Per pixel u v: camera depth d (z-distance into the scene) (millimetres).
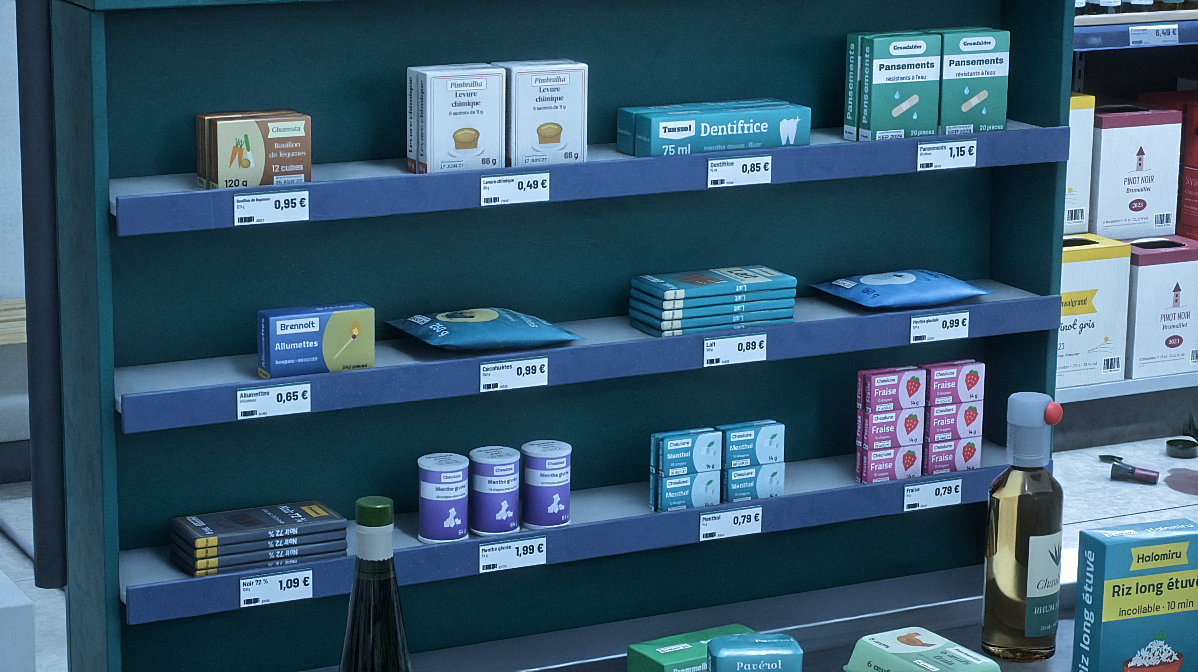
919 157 3042
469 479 3036
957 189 3252
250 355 2879
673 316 2961
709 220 3107
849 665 2852
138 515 2868
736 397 3171
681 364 2960
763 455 3050
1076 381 6999
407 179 2770
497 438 3041
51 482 2721
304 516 2838
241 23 2809
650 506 3025
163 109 2790
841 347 3049
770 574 3243
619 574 3149
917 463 3149
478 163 2820
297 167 2731
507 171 2819
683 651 2786
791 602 3080
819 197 3167
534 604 3106
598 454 3104
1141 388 7096
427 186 2782
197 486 2891
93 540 2757
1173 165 7220
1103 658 2794
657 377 3118
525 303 3023
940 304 3132
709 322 2983
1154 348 7092
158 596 2740
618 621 3010
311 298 2906
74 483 2796
